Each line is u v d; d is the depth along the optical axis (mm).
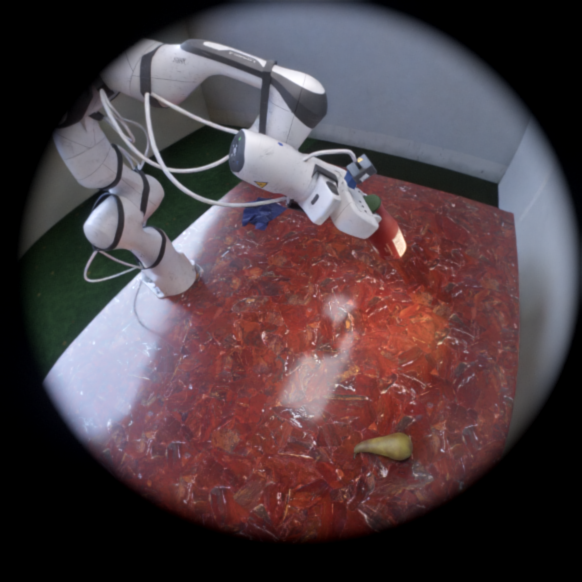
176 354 709
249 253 948
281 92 359
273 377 659
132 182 568
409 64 2154
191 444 559
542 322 1042
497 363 638
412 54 2068
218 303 814
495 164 2418
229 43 2795
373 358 677
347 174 470
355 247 940
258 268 899
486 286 800
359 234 460
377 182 1205
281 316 773
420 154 2789
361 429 569
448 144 2542
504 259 868
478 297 776
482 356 655
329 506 469
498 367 630
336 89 2699
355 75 2485
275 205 1124
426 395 606
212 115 3861
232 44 2792
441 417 569
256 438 567
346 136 3087
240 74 346
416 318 745
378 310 769
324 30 2253
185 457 540
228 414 604
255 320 769
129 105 2746
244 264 915
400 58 2151
